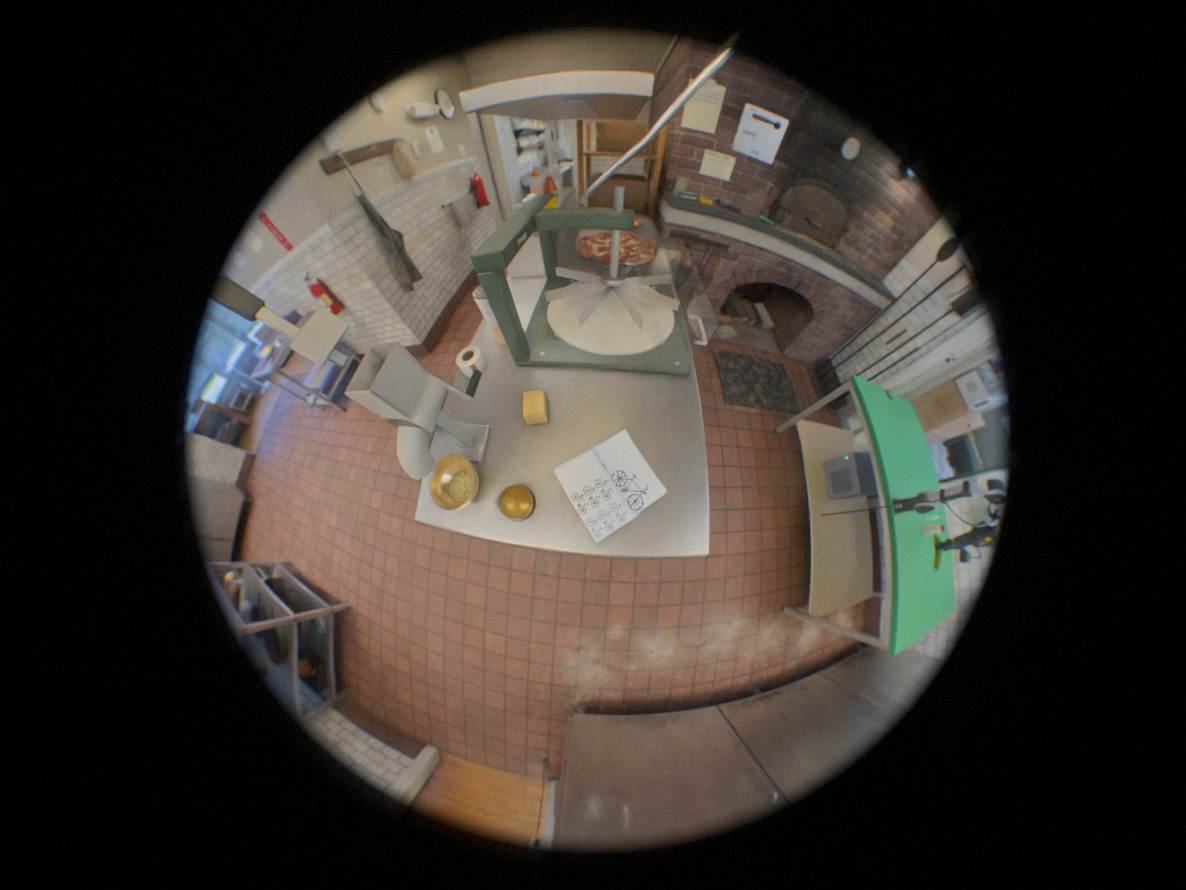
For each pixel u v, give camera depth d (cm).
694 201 83.1
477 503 47.1
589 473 48.7
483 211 186.7
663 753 45.0
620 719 67.8
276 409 160.7
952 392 82.5
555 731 75.2
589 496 46.9
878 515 105.1
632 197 106.2
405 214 95.9
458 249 172.9
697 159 69.4
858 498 106.9
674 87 41.9
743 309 191.9
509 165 192.1
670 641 100.9
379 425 150.0
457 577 112.5
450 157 103.1
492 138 124.3
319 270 71.3
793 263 98.7
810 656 85.0
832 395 94.0
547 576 116.2
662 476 50.0
